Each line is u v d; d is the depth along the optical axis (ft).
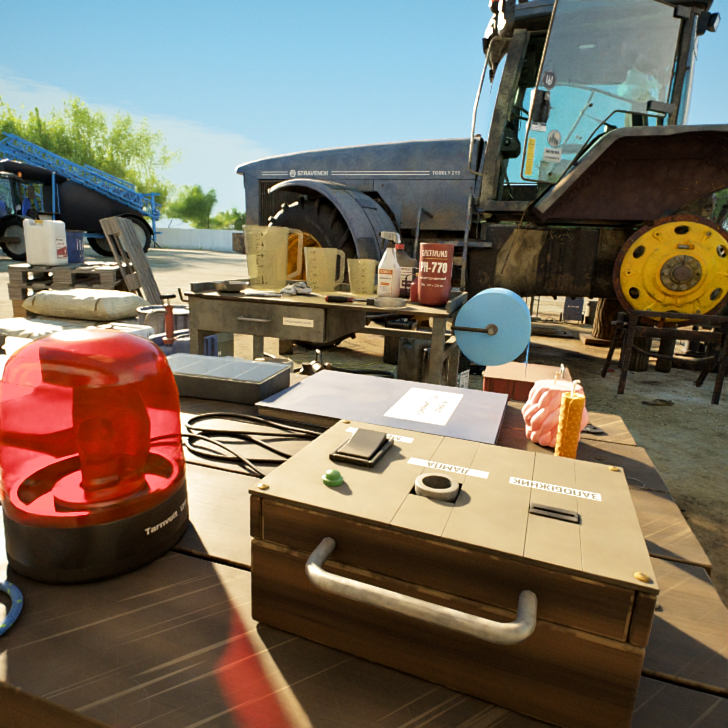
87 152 137.640
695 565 1.208
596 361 16.122
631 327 12.059
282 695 0.805
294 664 0.865
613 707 0.725
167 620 0.952
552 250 15.003
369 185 16.942
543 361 15.717
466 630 0.669
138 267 15.830
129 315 10.957
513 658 0.768
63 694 0.789
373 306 5.667
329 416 1.967
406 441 1.146
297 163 17.602
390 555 0.812
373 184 16.932
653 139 13.325
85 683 0.810
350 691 0.818
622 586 0.687
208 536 1.224
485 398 2.308
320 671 0.854
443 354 5.524
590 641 0.718
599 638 0.715
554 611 0.729
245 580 1.075
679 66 12.692
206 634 0.923
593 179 14.409
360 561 0.835
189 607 0.988
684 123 13.724
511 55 14.027
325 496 0.879
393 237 6.400
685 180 13.733
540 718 0.772
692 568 1.184
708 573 1.203
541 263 15.191
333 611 0.876
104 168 143.448
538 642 0.748
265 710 0.778
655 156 13.816
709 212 14.126
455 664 0.808
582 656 0.727
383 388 2.396
